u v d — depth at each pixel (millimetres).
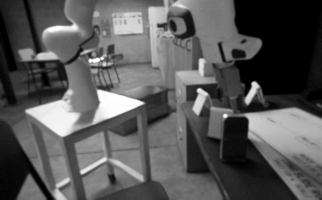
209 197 1318
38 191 1445
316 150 520
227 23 425
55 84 4627
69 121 859
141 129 1058
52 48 825
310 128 632
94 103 988
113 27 6689
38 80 5149
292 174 441
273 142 560
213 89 1353
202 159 1529
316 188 402
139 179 1217
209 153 537
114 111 944
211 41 445
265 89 1199
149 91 2490
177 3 479
